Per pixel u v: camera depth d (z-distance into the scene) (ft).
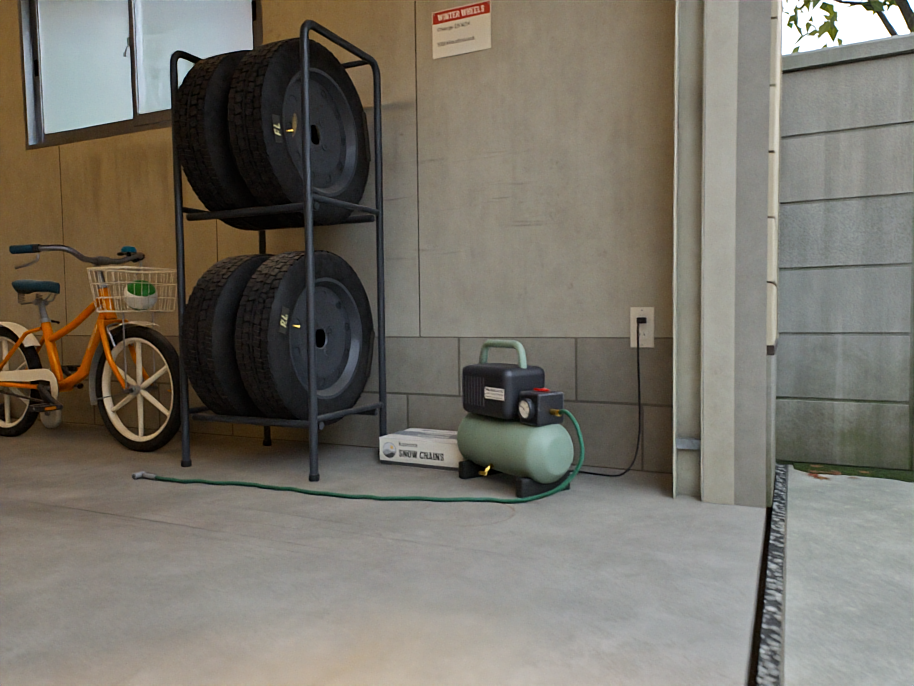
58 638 3.441
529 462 5.779
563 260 7.075
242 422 7.075
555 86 7.032
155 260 9.584
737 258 5.517
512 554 4.508
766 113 5.385
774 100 5.361
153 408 9.702
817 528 5.008
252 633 3.445
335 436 8.383
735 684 2.937
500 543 4.725
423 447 7.036
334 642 3.336
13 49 10.651
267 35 8.576
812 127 6.932
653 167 6.652
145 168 9.584
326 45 8.208
